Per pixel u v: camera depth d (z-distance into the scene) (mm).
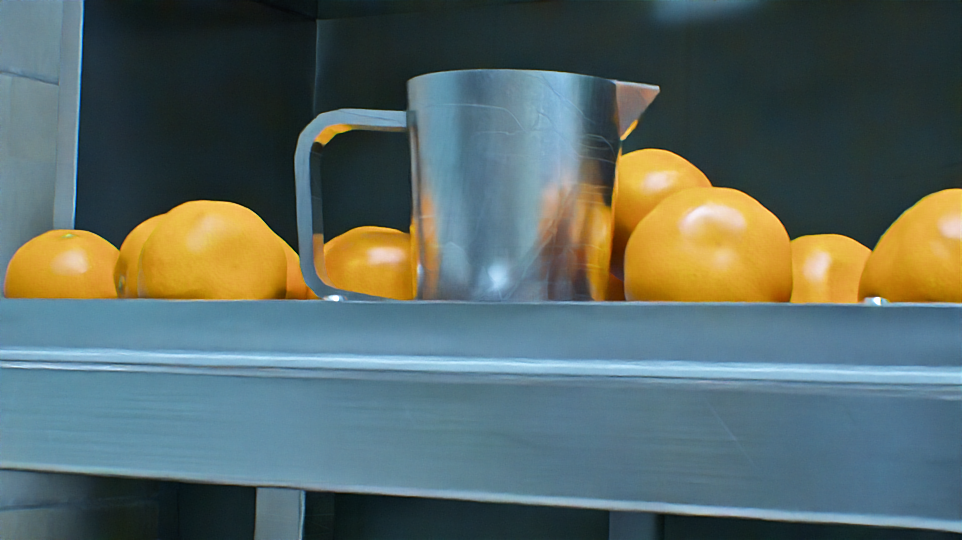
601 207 734
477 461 586
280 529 1220
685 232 645
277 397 624
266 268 748
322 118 763
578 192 724
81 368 667
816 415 533
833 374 579
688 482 551
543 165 717
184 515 1348
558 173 719
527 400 578
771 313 594
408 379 600
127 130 1121
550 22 1227
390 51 1287
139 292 751
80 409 666
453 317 651
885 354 575
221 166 1200
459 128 721
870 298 582
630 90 740
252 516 1319
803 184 1135
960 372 564
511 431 580
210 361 696
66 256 870
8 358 745
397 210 1276
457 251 722
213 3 1194
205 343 703
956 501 512
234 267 741
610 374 616
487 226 717
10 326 751
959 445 512
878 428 524
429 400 596
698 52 1174
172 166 1158
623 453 561
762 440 540
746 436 543
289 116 1265
